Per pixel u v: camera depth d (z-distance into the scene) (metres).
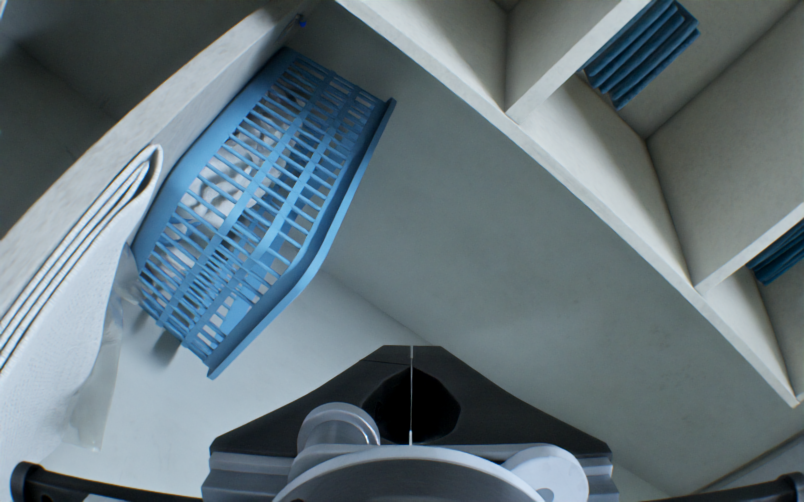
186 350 1.067
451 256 1.355
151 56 1.161
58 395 0.622
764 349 0.876
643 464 1.722
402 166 1.238
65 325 0.468
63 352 0.537
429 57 0.642
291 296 0.756
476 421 0.138
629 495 1.676
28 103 1.113
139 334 1.018
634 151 0.993
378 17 0.623
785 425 1.545
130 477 0.848
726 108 0.925
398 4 0.678
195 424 0.989
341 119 0.964
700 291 0.772
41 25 1.136
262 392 1.123
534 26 0.798
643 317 1.375
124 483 0.835
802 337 0.927
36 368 0.424
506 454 0.099
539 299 1.389
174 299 0.853
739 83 0.926
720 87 0.974
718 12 0.930
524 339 1.471
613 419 1.608
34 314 0.324
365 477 0.084
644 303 1.350
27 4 1.105
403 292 1.438
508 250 1.321
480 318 1.451
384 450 0.092
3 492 0.596
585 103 0.962
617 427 1.627
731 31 0.945
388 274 1.413
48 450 0.721
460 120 1.158
